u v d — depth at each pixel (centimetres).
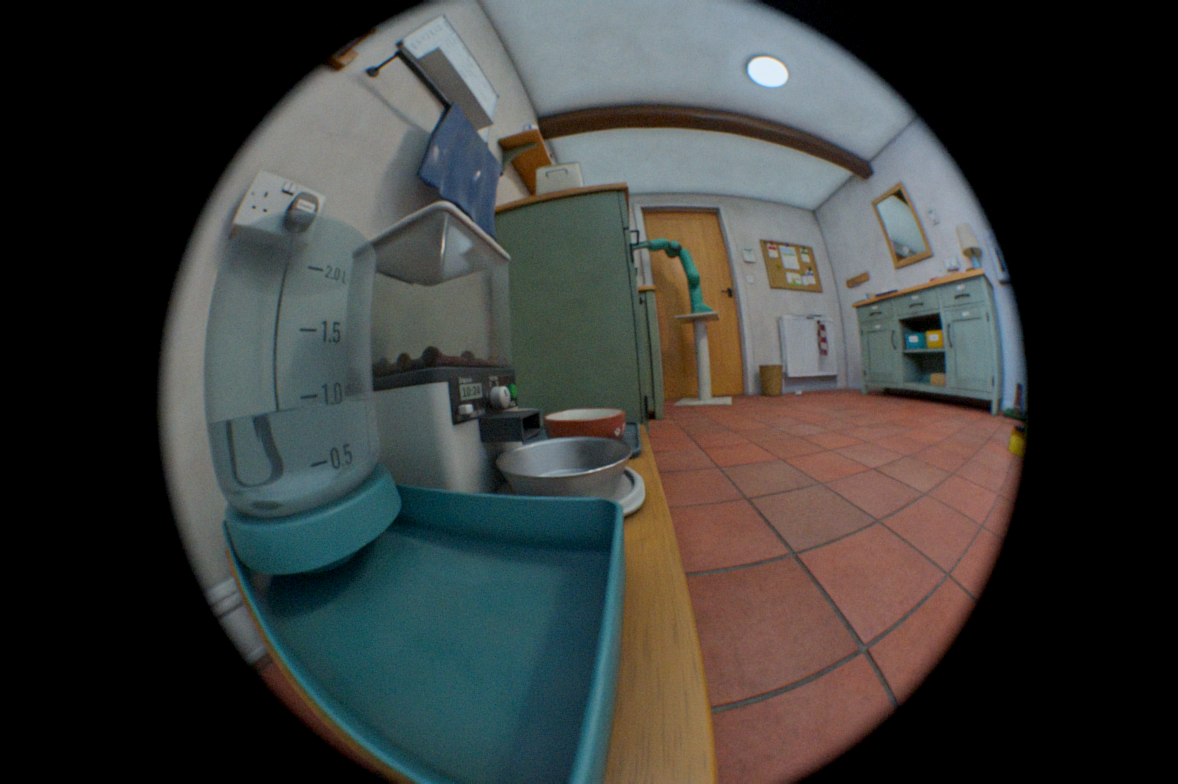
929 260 60.1
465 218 22.8
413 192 37.4
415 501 17.7
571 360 73.7
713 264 229.1
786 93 52.9
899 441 48.4
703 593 24.9
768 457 66.5
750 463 65.2
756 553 29.6
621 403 73.0
